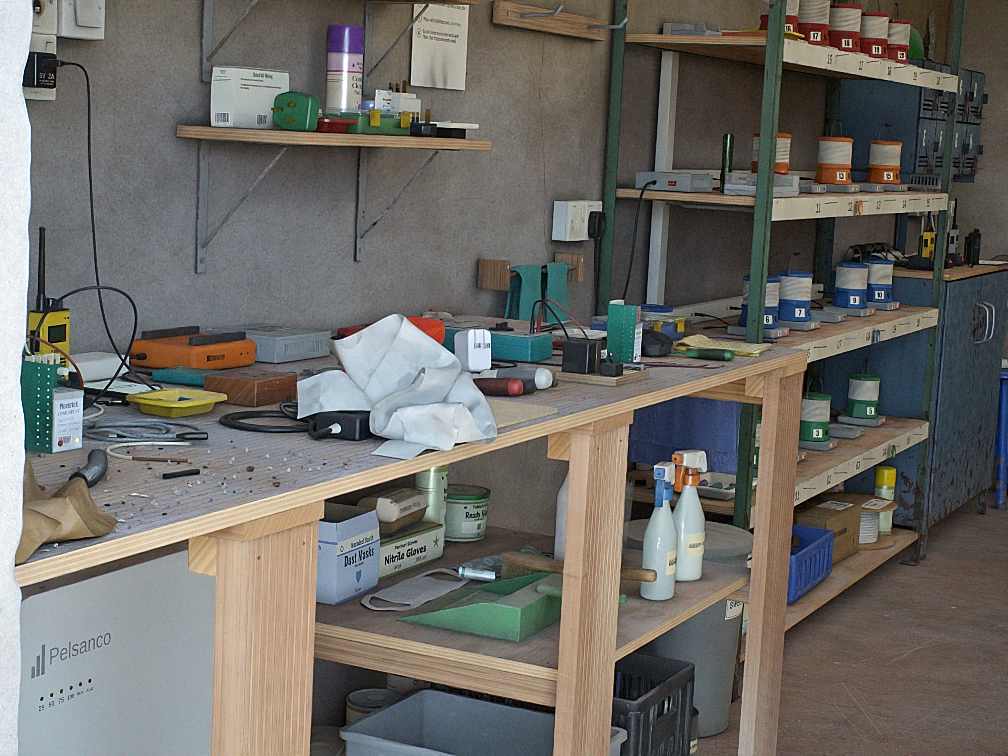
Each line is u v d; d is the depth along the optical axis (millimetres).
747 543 3850
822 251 5680
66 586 2303
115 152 2608
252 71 2714
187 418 2200
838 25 4788
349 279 3218
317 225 3104
